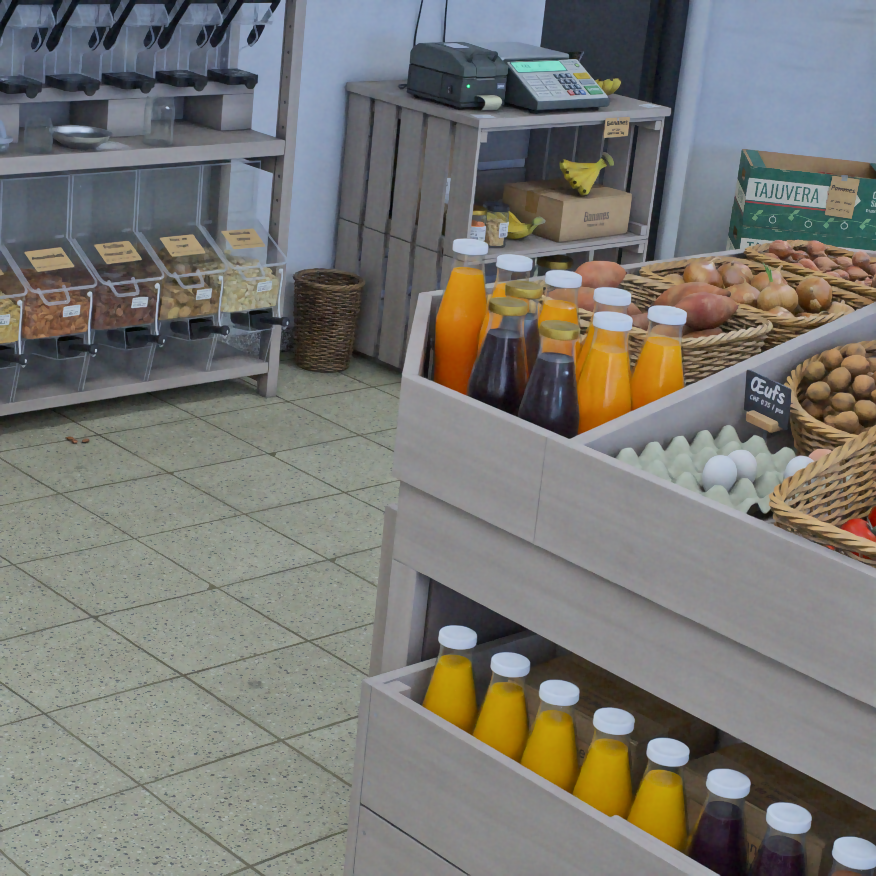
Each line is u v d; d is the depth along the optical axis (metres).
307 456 4.930
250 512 4.536
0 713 3.507
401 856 2.752
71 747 3.417
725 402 2.713
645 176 5.812
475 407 2.634
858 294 3.441
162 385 5.083
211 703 3.623
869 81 6.547
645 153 5.799
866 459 2.468
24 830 3.148
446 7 5.750
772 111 6.641
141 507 4.499
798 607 2.283
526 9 6.000
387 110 5.496
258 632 3.931
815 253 3.634
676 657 2.451
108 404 5.156
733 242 6.392
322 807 3.308
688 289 3.189
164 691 3.650
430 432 2.708
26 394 4.857
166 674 3.717
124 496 4.553
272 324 5.169
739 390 2.726
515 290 2.759
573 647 2.583
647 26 6.647
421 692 2.821
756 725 2.372
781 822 2.336
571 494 2.526
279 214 5.176
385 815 2.764
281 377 5.521
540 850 2.538
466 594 2.722
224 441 4.975
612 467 2.466
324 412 5.269
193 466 4.783
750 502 2.420
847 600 2.230
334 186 5.698
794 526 2.304
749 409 2.719
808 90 6.597
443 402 2.679
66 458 4.749
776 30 6.560
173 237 5.023
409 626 2.822
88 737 3.456
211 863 3.110
